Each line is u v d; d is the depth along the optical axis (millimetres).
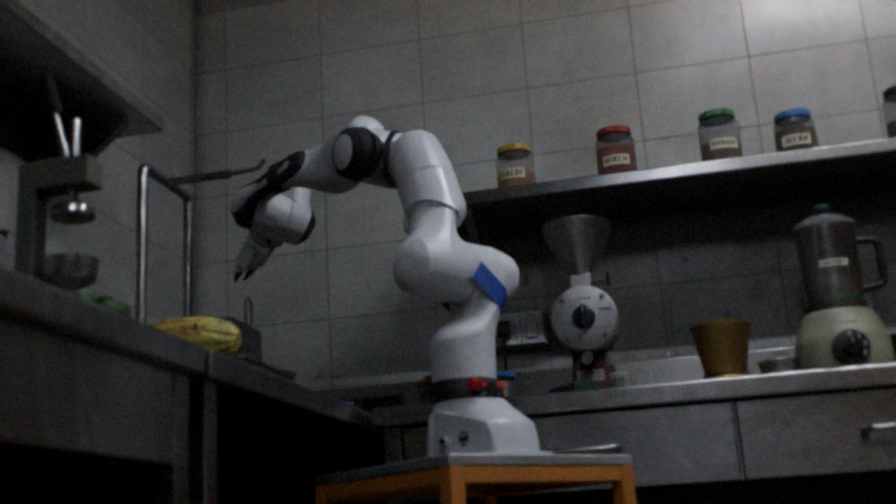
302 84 3130
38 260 1683
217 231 3073
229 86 3182
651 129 2863
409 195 1888
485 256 1832
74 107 2181
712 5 2912
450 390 1739
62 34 2480
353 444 2421
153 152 2881
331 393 2847
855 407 1947
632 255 2791
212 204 3098
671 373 2666
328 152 2129
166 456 1320
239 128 3140
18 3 1819
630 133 2686
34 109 2179
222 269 3040
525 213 2725
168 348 1314
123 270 2641
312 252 2992
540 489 1856
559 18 3002
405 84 3057
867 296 2592
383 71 3082
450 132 2989
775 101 2808
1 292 988
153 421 1297
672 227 2786
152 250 2810
